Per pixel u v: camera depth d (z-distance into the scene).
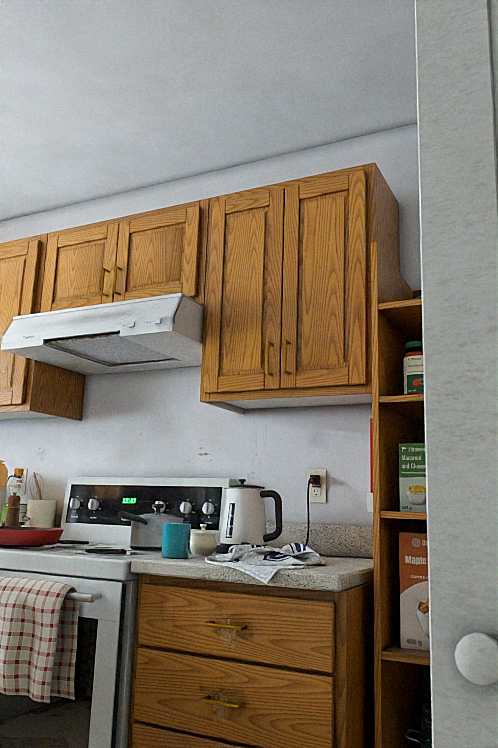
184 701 1.637
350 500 2.161
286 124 2.359
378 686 1.569
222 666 1.609
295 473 2.270
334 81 2.115
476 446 0.536
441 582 0.529
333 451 2.222
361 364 1.894
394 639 1.702
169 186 2.800
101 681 1.707
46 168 2.728
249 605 1.608
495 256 0.558
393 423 1.838
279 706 1.524
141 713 1.685
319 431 2.260
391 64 2.026
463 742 0.498
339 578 1.498
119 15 1.861
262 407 2.357
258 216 2.166
